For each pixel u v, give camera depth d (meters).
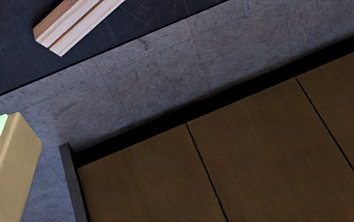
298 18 1.927
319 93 1.902
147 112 2.029
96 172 1.928
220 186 1.789
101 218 1.822
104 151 2.038
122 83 1.891
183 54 1.882
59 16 0.491
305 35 1.997
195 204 1.773
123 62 1.826
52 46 0.510
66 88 1.831
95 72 1.820
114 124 2.020
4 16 0.491
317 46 2.057
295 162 1.776
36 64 0.538
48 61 0.540
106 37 0.541
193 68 1.943
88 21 0.502
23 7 0.490
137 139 2.035
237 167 1.813
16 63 0.530
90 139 2.037
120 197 1.850
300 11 1.907
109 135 2.053
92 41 0.539
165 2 0.533
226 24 1.846
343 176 1.712
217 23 1.831
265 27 1.910
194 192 1.798
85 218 1.810
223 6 1.789
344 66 1.942
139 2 0.524
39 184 2.127
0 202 0.071
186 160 1.873
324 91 1.902
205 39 1.865
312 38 2.019
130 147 1.955
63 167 1.947
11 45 0.514
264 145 1.837
